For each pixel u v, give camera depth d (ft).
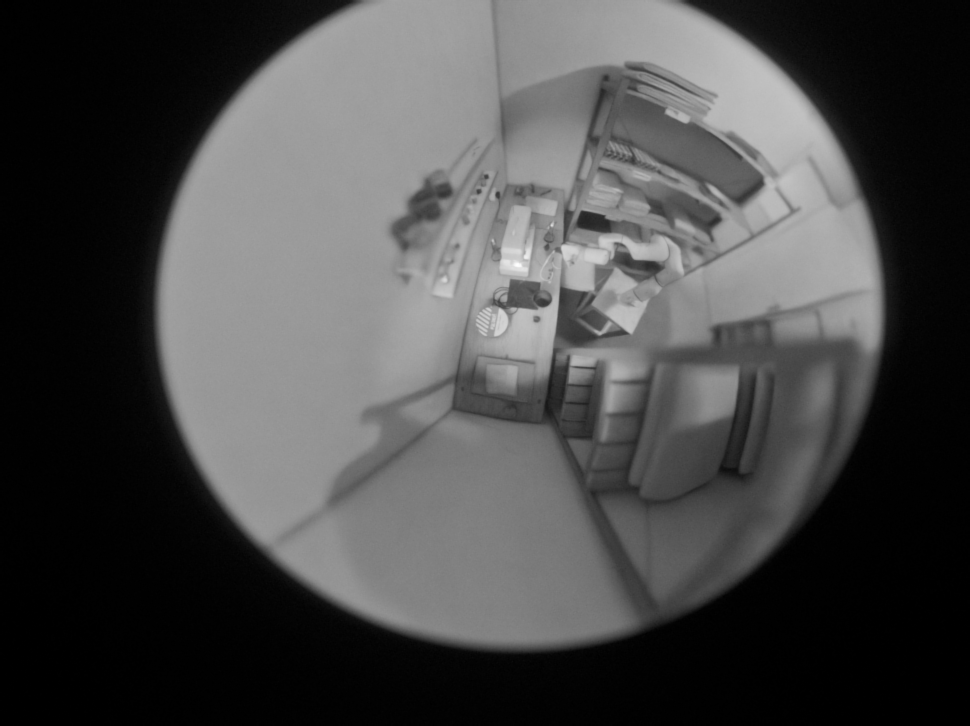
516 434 2.264
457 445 1.692
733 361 0.352
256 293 0.248
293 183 0.273
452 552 0.341
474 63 0.775
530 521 0.694
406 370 1.490
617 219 3.422
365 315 0.955
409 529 0.420
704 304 5.858
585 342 5.568
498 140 2.645
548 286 3.446
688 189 2.057
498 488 1.064
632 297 3.309
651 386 1.208
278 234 0.298
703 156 1.775
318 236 0.509
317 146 0.280
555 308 3.326
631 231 4.345
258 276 0.248
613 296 3.813
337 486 0.428
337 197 0.534
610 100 1.539
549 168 3.603
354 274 0.813
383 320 1.147
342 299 0.749
